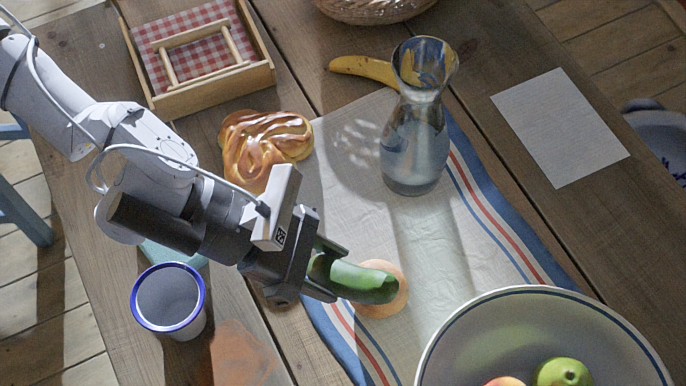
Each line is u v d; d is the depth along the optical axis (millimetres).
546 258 948
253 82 1063
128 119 725
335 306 927
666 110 1798
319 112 1070
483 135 1051
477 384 858
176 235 725
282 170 736
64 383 1658
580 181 1002
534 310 862
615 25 2094
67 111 728
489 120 1053
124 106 735
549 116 1052
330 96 1082
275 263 803
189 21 1125
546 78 1084
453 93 1087
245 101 1083
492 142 1036
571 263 946
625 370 833
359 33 1136
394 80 1063
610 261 945
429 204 992
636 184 997
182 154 743
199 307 835
